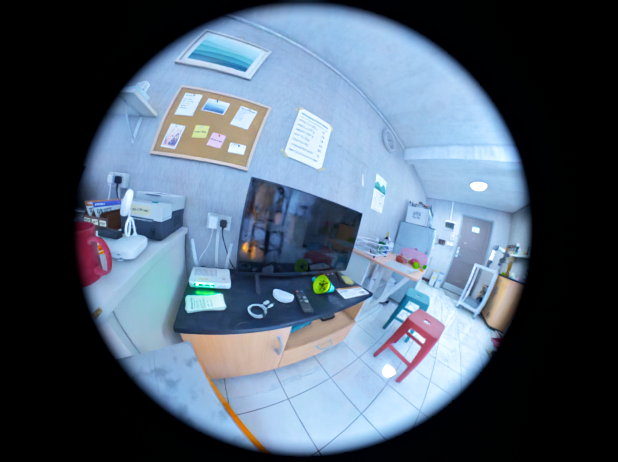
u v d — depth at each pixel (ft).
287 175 2.315
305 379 1.462
